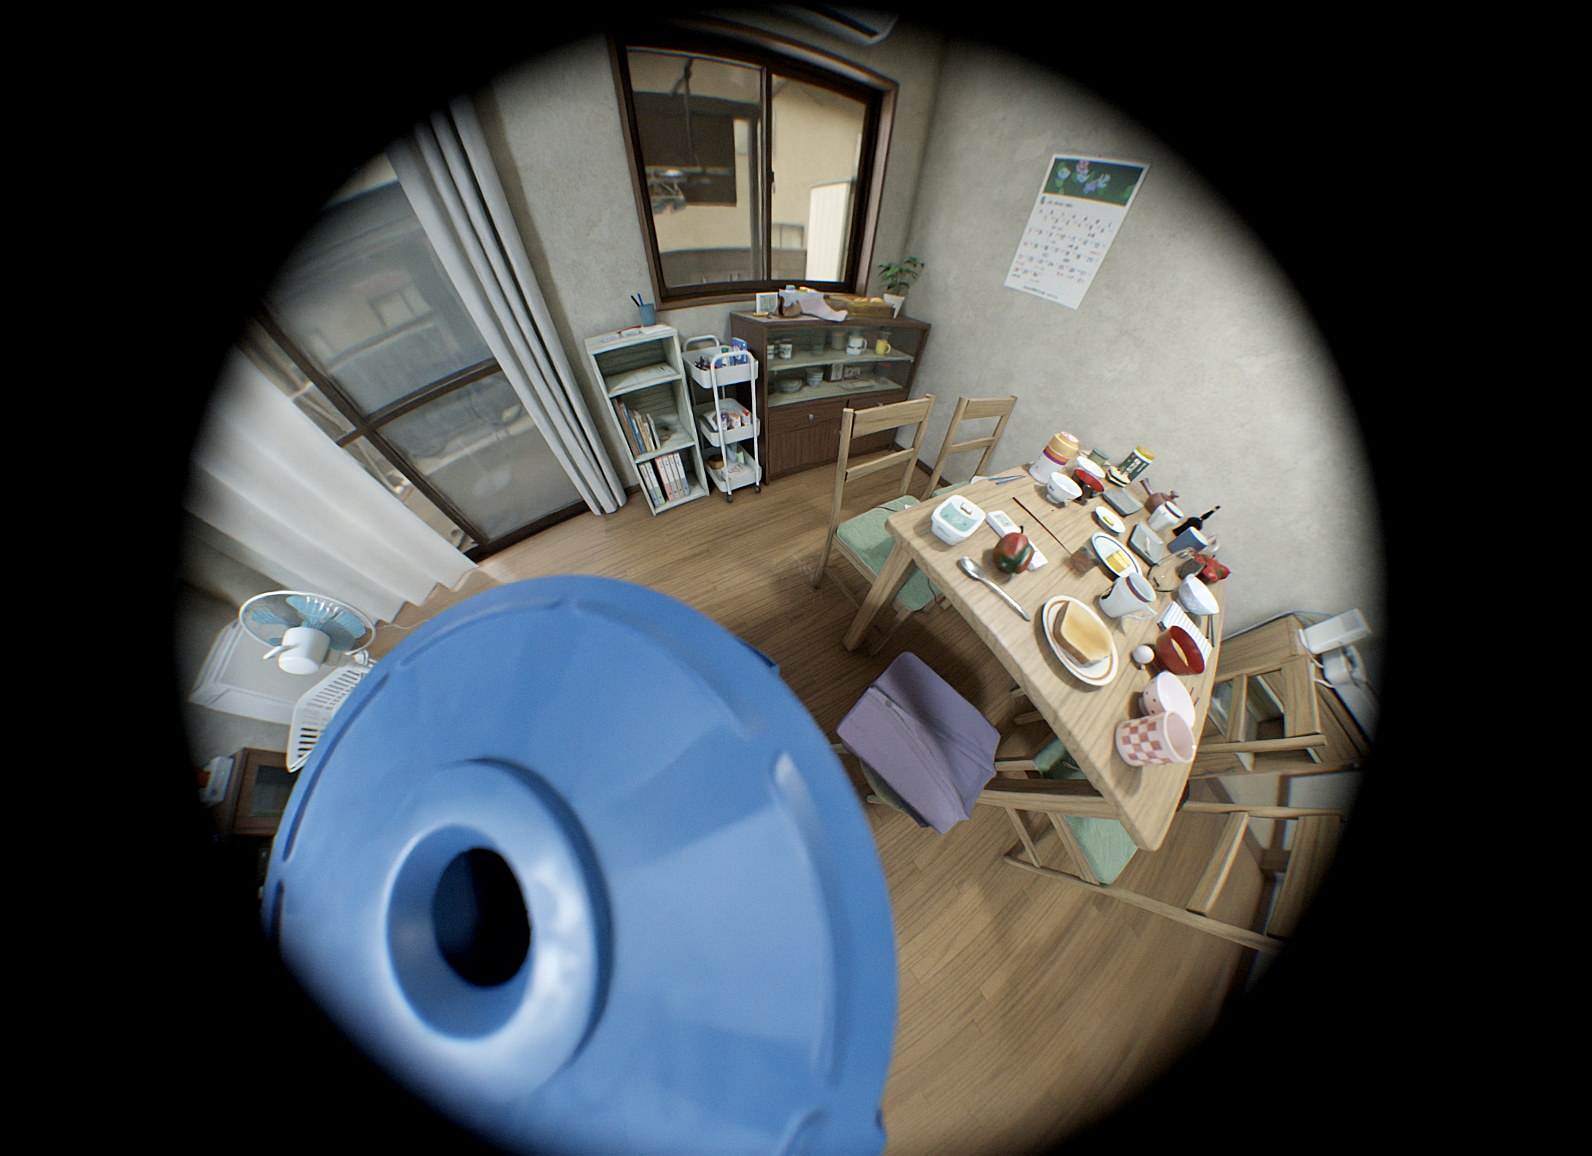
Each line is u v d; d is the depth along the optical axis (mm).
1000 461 1354
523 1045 82
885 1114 354
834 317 1017
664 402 1309
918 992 556
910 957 616
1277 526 437
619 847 170
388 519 862
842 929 146
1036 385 1003
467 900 278
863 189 849
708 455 1683
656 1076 91
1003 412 901
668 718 223
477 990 106
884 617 1249
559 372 892
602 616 259
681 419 1386
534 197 467
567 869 149
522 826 159
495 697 219
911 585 813
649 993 121
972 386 1274
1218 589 539
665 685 237
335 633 490
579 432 1127
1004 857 751
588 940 127
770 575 1349
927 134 624
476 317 604
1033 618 461
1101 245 508
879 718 579
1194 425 566
